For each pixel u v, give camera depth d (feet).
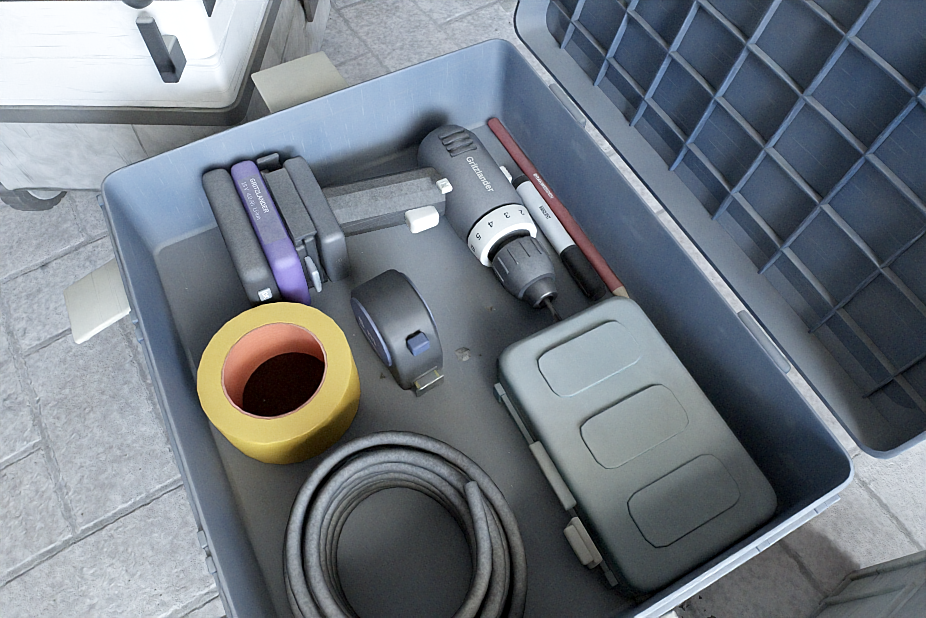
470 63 1.894
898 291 1.220
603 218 1.775
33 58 1.882
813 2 1.206
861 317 1.301
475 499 1.289
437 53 3.364
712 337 1.528
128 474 2.259
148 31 1.677
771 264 1.453
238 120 2.096
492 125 2.091
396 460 1.357
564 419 1.469
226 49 1.956
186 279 1.816
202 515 1.194
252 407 1.628
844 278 1.312
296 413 1.459
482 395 1.654
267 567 1.441
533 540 1.478
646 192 2.916
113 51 1.855
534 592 1.422
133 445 2.312
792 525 1.214
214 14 1.850
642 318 1.600
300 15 2.729
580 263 1.786
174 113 2.052
